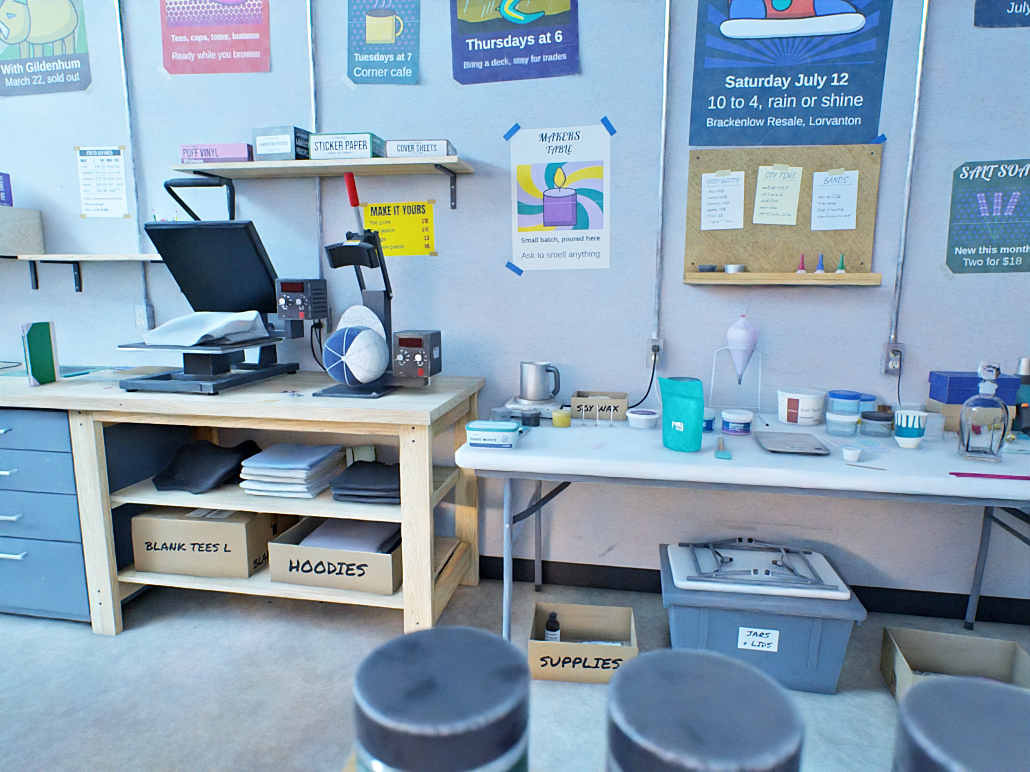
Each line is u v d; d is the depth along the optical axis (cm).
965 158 216.0
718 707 25.3
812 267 228.9
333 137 230.1
